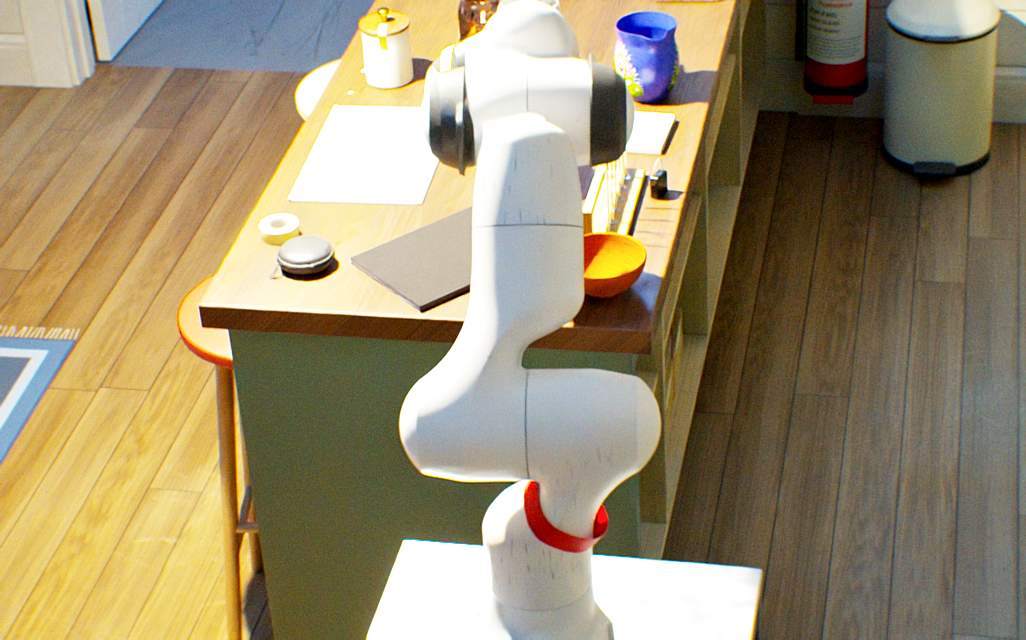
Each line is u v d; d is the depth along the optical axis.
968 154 4.944
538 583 2.183
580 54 3.513
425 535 3.098
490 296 2.109
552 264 2.101
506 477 2.125
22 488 4.157
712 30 3.560
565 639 2.214
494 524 2.189
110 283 4.783
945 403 4.214
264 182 5.134
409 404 2.126
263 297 2.936
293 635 3.254
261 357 2.983
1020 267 4.617
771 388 4.292
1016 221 4.778
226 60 5.712
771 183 4.986
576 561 2.187
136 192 5.129
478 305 2.120
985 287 4.558
